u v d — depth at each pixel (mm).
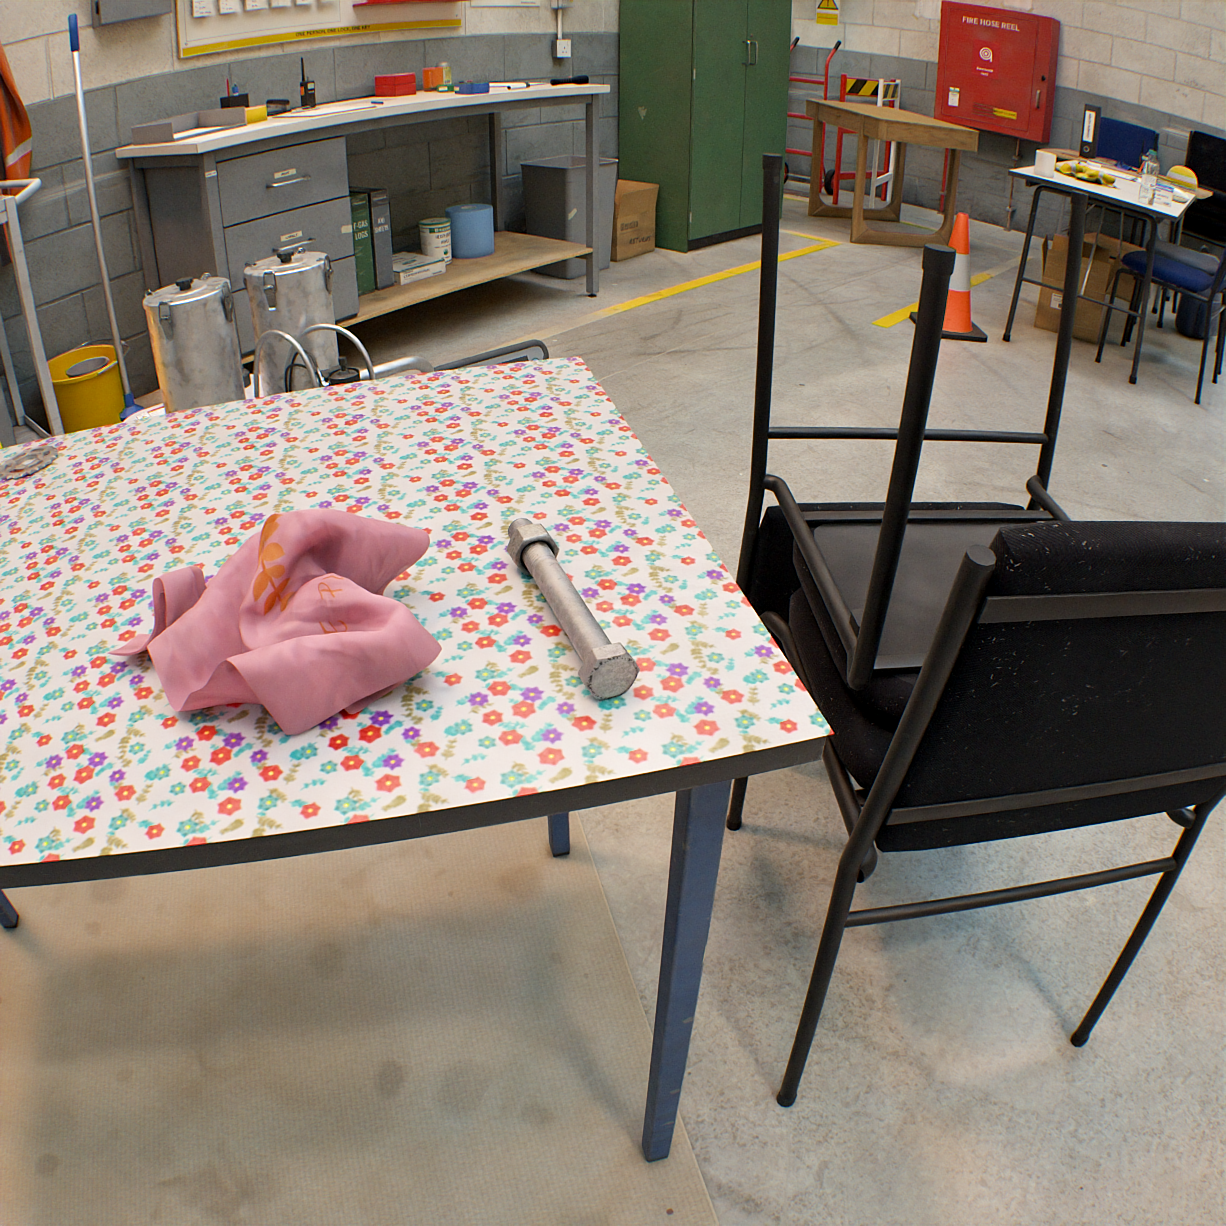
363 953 1187
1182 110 4324
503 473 745
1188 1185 829
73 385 2378
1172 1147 880
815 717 508
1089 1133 923
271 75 2723
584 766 478
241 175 2246
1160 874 1261
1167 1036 1021
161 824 434
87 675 531
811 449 2477
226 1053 1037
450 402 870
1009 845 1339
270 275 1405
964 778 686
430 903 1263
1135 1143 897
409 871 1310
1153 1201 823
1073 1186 865
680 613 588
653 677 537
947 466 2419
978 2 4847
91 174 1979
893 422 2652
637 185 4243
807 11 5689
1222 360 3553
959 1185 893
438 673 539
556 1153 955
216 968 1146
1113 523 536
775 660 549
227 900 1245
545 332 3270
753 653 555
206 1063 1021
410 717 507
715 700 520
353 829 449
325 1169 918
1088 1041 1037
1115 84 4545
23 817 429
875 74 5643
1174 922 1181
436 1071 1043
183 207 2384
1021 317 3724
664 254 4297
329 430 823
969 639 575
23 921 1169
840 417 2666
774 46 4119
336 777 468
